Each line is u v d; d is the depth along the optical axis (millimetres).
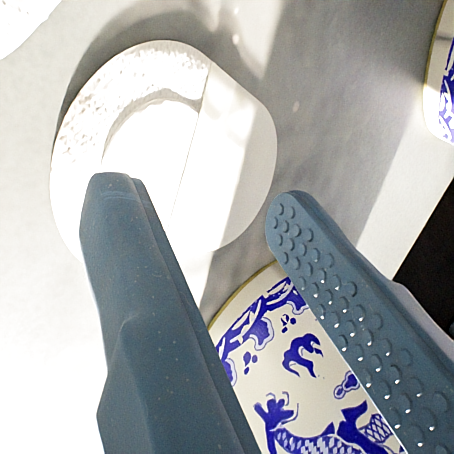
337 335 96
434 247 3173
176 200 115
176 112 104
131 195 77
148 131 101
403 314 86
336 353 130
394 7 148
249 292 151
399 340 83
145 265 64
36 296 102
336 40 135
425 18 163
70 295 108
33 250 97
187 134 108
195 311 61
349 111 155
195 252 130
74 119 89
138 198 77
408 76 172
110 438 54
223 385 53
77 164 93
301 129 142
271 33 116
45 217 95
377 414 115
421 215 242
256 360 135
